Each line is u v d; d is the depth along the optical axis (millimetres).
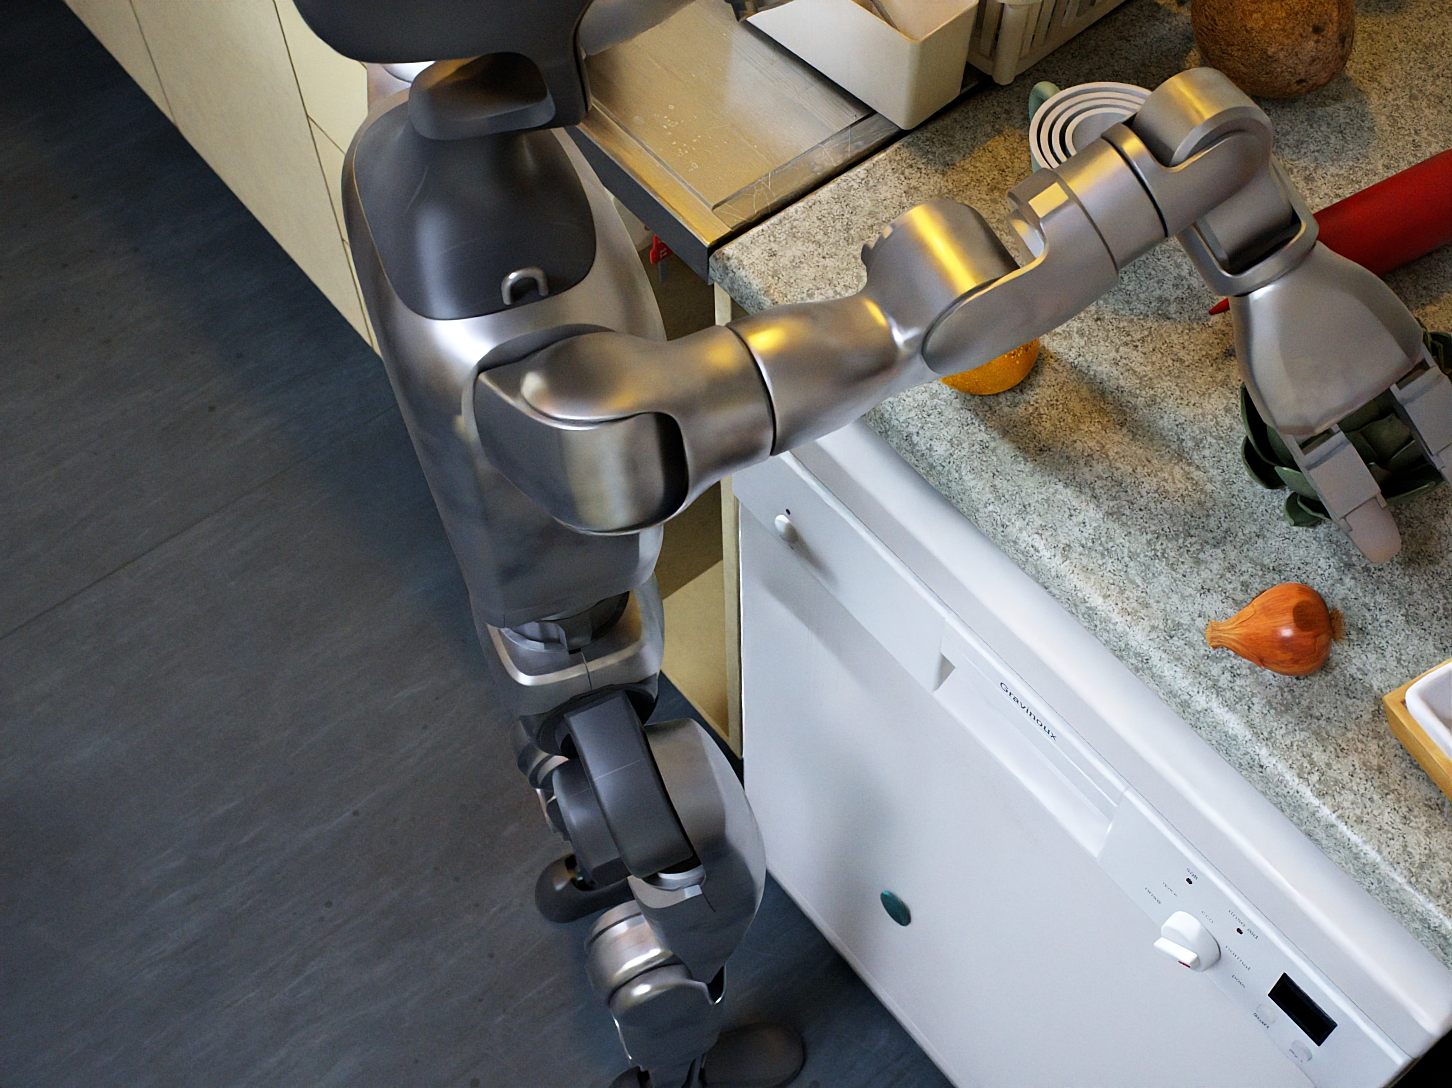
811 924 1826
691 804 1140
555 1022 1771
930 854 1379
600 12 919
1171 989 1146
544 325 805
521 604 977
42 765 1940
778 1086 1723
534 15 707
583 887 1830
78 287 2334
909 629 1160
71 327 2295
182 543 2103
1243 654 946
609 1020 1772
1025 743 1147
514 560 933
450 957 1811
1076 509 1018
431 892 1851
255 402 2221
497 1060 1751
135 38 2229
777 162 1186
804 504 1189
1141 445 1043
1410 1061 946
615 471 778
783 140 1198
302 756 1942
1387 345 865
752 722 1569
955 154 1181
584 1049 1756
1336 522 921
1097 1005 1267
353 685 1991
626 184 1190
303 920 1835
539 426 773
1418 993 912
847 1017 1770
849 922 1664
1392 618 975
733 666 1641
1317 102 1205
